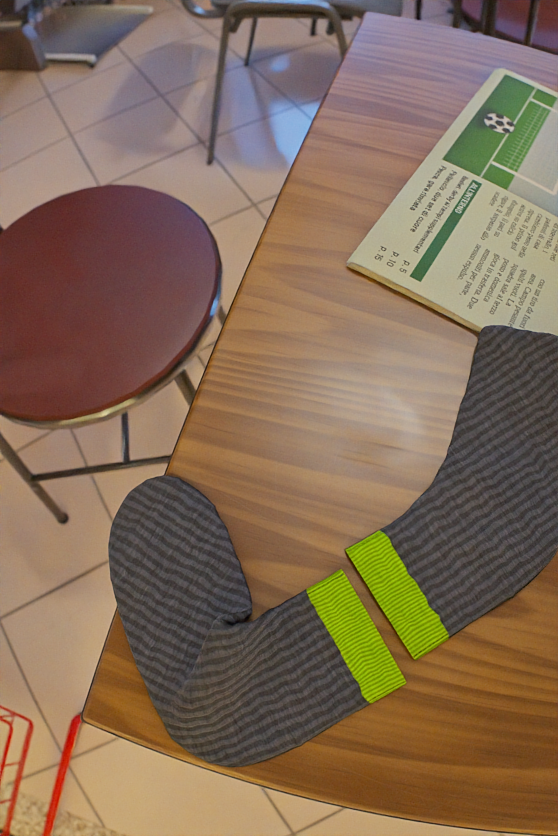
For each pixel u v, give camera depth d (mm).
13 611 1009
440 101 465
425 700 277
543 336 339
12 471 1126
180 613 297
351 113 457
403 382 351
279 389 352
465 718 271
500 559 302
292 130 1503
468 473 321
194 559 309
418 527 311
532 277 374
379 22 530
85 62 1700
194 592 301
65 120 1590
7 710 752
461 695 276
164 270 740
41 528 1076
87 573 1039
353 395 349
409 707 276
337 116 456
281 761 266
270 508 323
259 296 380
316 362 359
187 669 283
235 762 263
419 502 317
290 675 282
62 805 852
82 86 1668
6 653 974
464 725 269
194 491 324
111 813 849
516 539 306
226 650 261
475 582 297
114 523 326
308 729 270
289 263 390
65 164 1496
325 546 313
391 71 486
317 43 1707
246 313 375
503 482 317
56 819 839
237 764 263
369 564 304
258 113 1542
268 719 273
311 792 259
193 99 1588
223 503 325
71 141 1540
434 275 374
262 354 362
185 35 1770
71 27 1842
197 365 1208
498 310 363
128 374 681
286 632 291
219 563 307
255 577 308
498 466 322
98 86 1659
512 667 281
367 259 380
